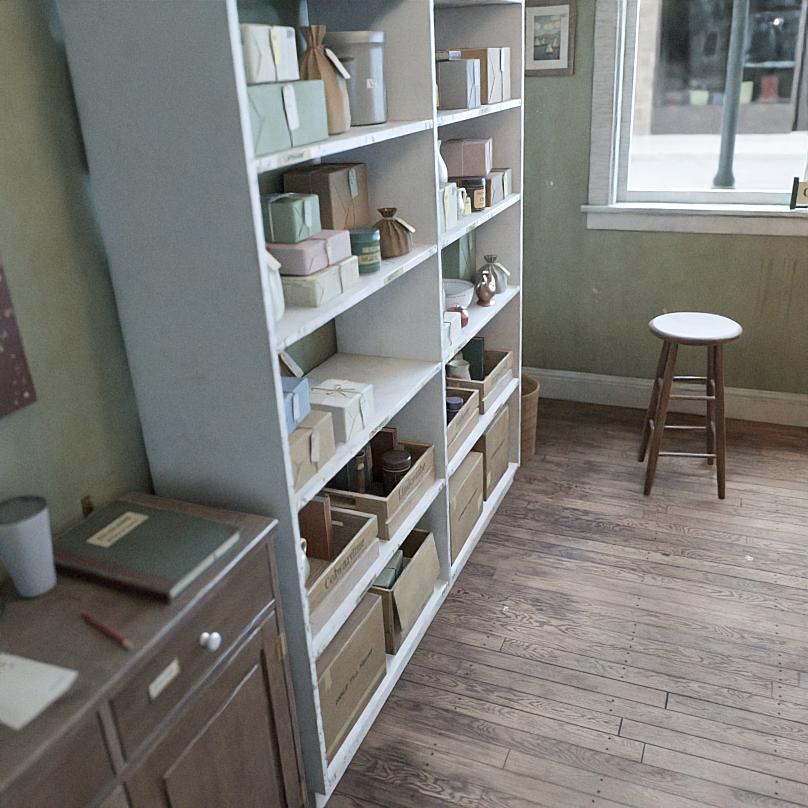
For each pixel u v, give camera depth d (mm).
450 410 2557
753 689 2148
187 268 1376
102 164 1360
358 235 1765
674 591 2552
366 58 1789
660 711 2094
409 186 2037
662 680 2196
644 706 2113
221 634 1333
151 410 1545
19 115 1251
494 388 2827
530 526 2945
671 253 3538
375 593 2125
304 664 1661
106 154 1349
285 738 1590
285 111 1382
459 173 2555
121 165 1346
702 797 1846
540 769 1944
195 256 1360
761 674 2197
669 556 2729
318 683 1756
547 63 3406
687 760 1945
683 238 3494
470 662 2300
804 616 2409
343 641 1874
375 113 1846
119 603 1234
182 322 1428
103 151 1349
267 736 1525
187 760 1286
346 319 2267
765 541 2782
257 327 1367
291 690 1591
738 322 3541
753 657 2260
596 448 3496
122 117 1307
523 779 1920
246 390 1432
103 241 1447
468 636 2403
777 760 1929
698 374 3702
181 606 1219
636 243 3580
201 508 1489
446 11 2624
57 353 1378
